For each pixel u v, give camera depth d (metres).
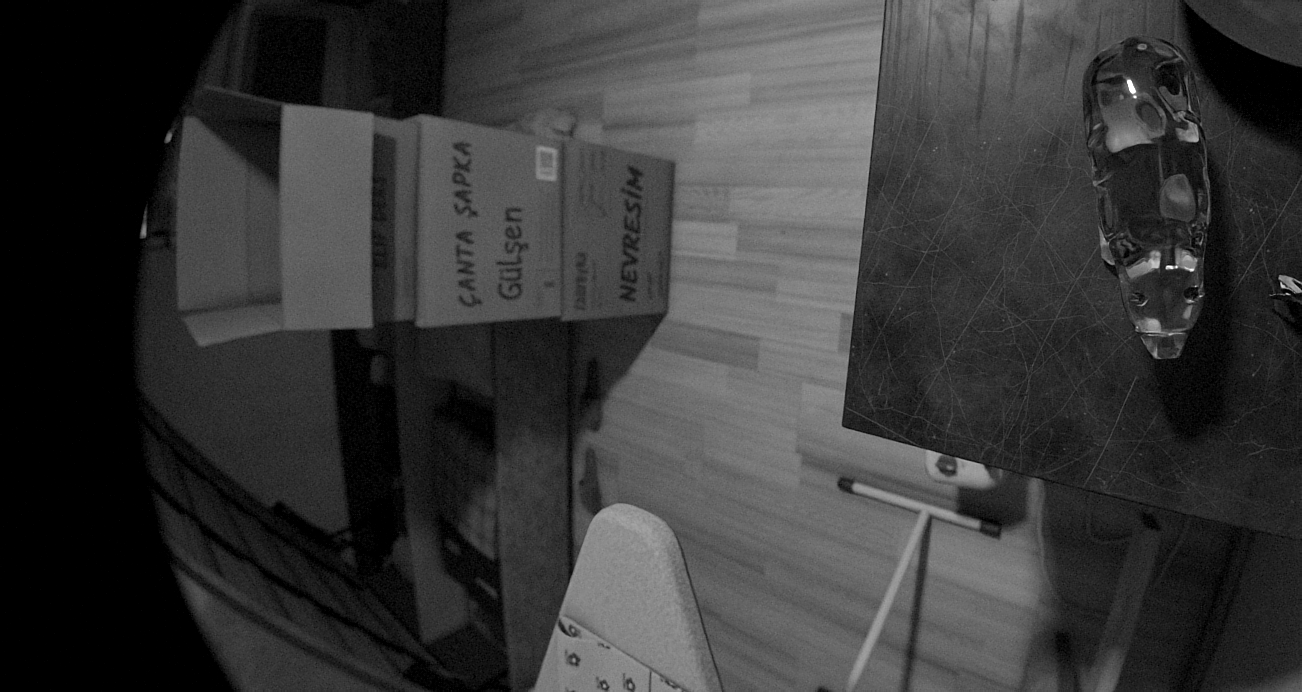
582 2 1.683
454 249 1.073
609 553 0.493
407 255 1.014
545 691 0.595
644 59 1.563
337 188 0.864
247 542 1.587
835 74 1.252
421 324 1.047
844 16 1.222
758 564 1.537
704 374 1.568
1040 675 0.991
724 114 1.432
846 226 1.280
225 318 0.897
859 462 1.330
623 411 1.772
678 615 0.456
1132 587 0.761
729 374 1.518
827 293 1.326
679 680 0.463
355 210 0.890
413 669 1.520
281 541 2.001
